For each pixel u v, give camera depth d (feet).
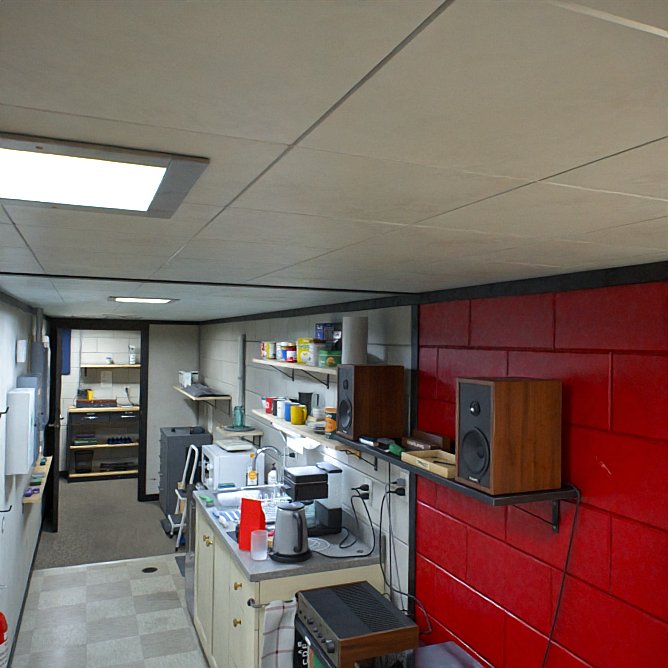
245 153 2.054
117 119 1.752
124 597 14.041
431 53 1.320
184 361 22.862
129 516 20.375
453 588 7.035
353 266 5.156
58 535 18.327
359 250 4.231
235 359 17.509
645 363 4.684
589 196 2.579
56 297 9.943
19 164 2.179
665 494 4.501
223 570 9.808
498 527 6.298
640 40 1.250
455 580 7.001
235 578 8.924
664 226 3.209
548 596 5.604
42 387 13.453
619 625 4.860
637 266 4.741
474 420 5.250
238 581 8.751
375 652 6.694
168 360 22.638
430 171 2.238
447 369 7.245
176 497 19.862
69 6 1.154
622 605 4.837
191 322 22.950
